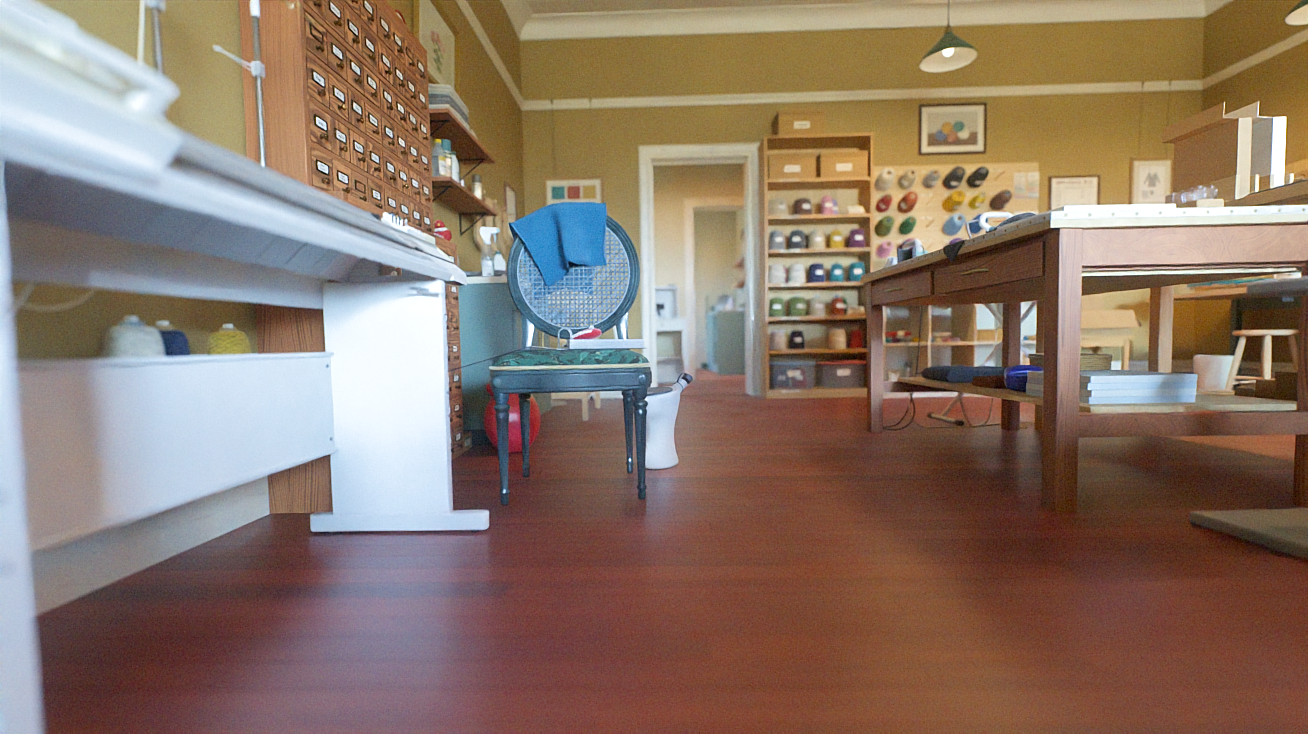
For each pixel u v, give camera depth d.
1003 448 2.533
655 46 5.054
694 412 4.025
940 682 0.828
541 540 1.460
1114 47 4.956
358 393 1.522
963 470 2.133
